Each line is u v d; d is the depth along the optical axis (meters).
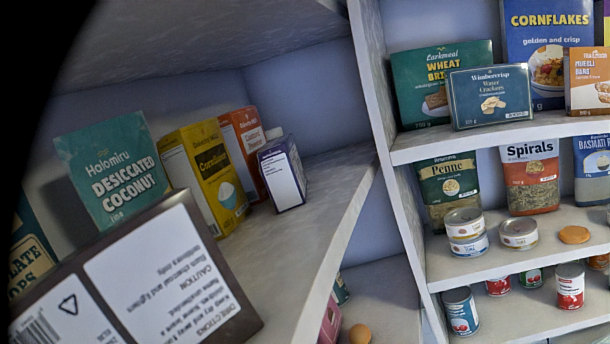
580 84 0.589
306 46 0.523
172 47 0.199
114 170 0.160
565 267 0.875
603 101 0.621
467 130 0.574
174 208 0.123
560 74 0.670
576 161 0.832
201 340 0.152
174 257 0.129
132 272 0.107
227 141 0.355
